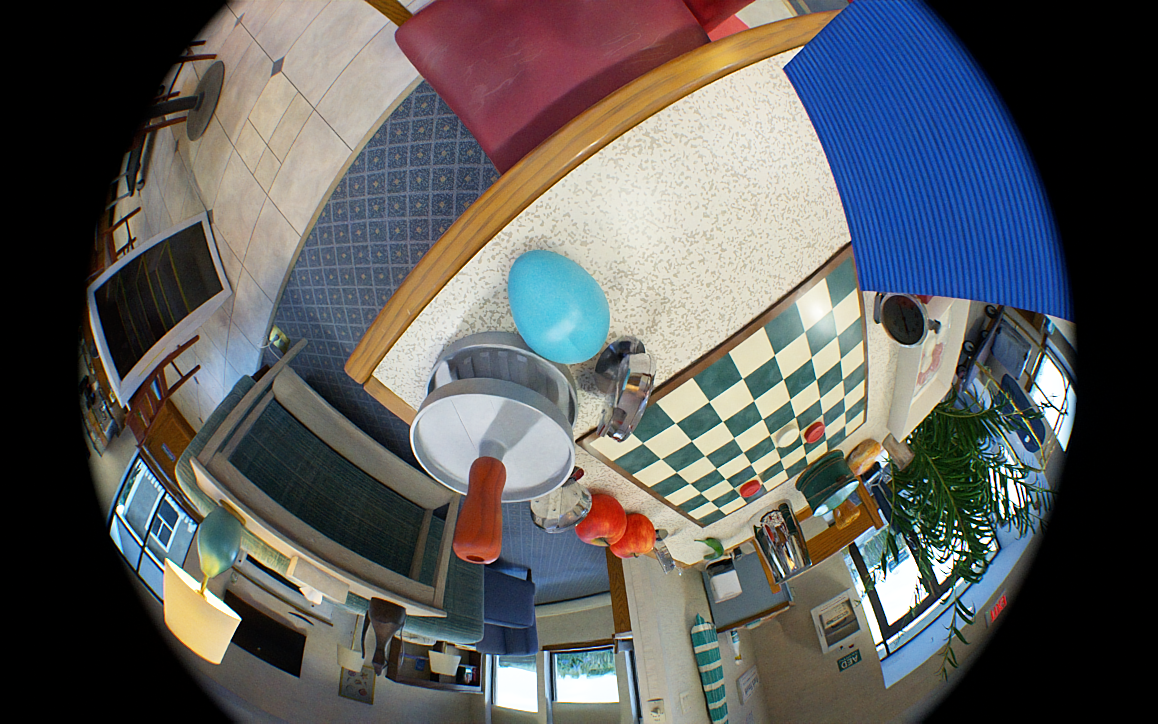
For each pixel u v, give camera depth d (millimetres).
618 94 143
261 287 839
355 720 1007
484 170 763
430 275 202
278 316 928
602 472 338
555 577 2585
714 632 1080
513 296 172
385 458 1160
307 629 1586
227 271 749
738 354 250
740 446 326
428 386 233
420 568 1124
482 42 259
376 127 626
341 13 304
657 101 144
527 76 302
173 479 854
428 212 814
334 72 462
